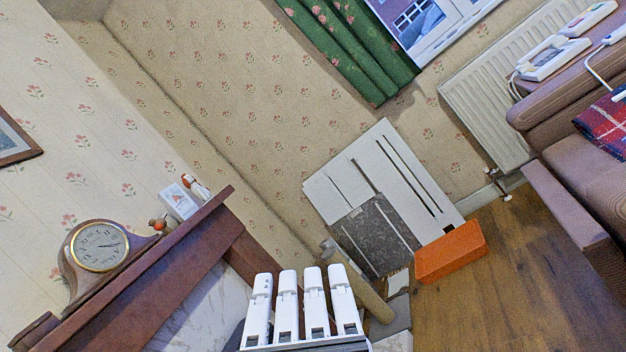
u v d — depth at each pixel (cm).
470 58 173.4
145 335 96.9
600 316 102.3
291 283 25.5
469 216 201.2
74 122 135.2
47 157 119.1
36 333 79.0
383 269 218.0
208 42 212.4
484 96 167.7
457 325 141.1
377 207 209.9
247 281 147.6
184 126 230.2
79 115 138.8
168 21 214.8
